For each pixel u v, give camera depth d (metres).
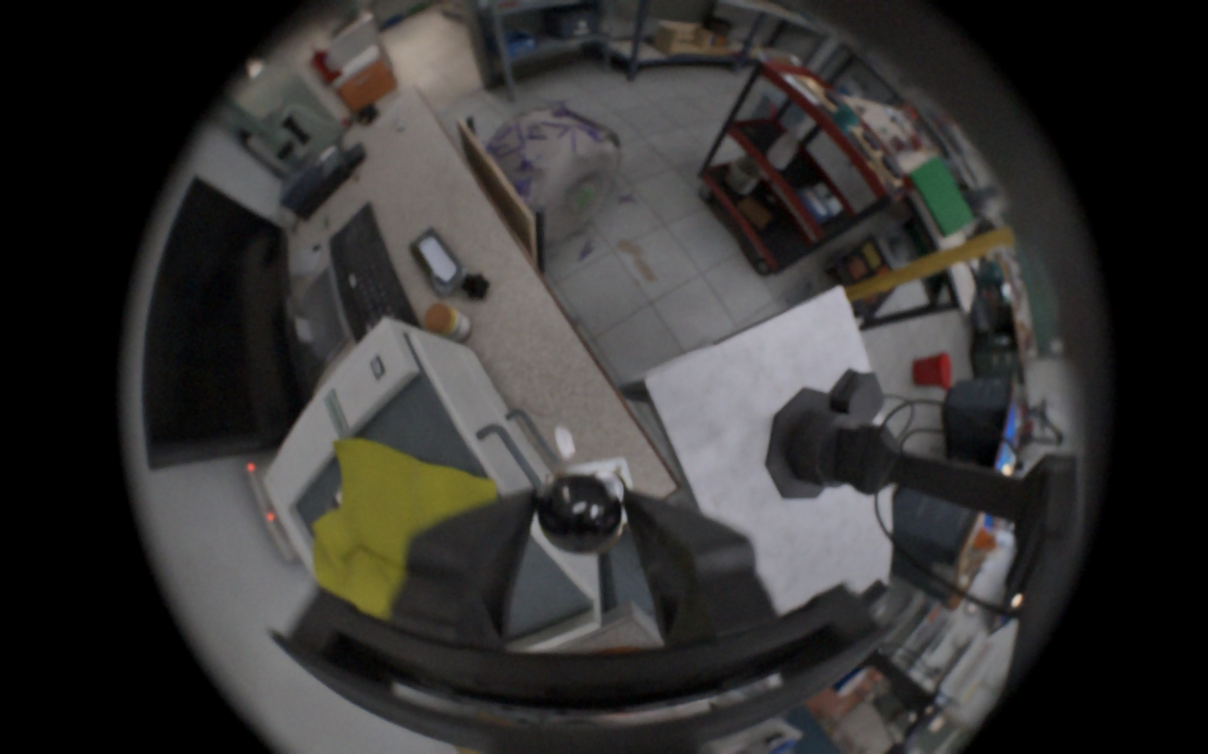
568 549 0.106
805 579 0.437
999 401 0.801
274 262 0.238
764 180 1.112
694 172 1.243
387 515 0.210
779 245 1.135
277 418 0.204
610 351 1.186
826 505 0.441
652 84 1.241
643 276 1.205
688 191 1.236
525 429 0.420
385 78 0.863
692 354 1.076
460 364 0.315
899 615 0.885
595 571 0.294
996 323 1.213
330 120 0.493
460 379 0.291
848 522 0.449
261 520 0.163
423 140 0.400
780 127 0.790
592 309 1.182
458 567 0.054
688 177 1.238
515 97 1.127
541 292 0.425
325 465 0.201
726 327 1.237
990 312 1.261
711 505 0.417
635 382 0.488
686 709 0.224
